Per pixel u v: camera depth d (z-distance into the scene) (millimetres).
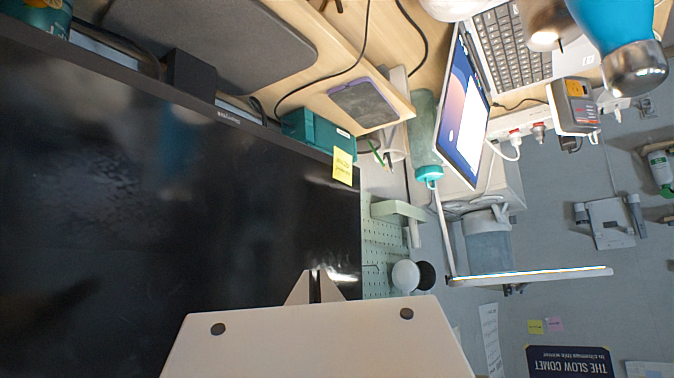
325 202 522
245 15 397
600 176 2041
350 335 150
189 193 348
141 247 306
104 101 296
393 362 137
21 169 248
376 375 132
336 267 524
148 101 327
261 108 481
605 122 2069
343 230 550
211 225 364
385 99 605
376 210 914
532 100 874
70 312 261
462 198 1120
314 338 149
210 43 436
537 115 896
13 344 234
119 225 292
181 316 327
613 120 2050
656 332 1807
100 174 286
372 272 877
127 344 288
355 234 576
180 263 332
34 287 246
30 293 244
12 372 232
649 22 303
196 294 342
